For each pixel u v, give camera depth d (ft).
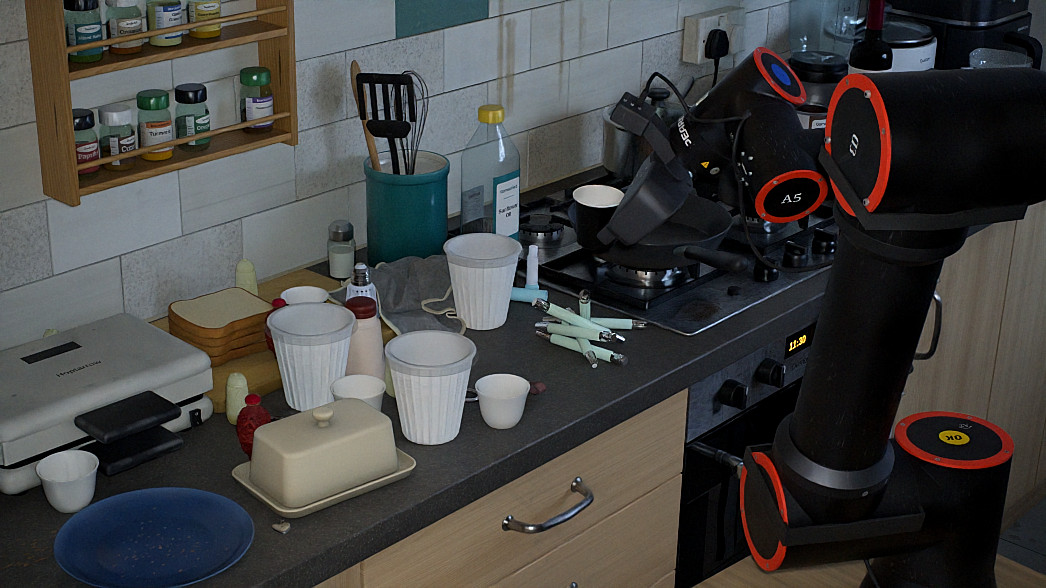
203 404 5.966
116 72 6.486
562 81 8.707
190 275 7.083
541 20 8.431
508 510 6.182
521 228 7.935
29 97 6.210
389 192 7.345
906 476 4.978
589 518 6.640
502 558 6.241
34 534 5.311
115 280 6.774
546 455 6.090
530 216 8.074
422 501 5.590
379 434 5.636
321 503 5.471
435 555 5.907
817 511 4.853
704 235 7.661
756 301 7.293
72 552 5.153
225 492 5.602
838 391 4.619
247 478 5.659
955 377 9.214
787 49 10.390
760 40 10.113
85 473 5.531
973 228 8.564
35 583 5.038
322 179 7.537
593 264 7.676
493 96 8.307
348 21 7.383
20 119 6.206
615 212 5.824
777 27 10.224
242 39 6.669
